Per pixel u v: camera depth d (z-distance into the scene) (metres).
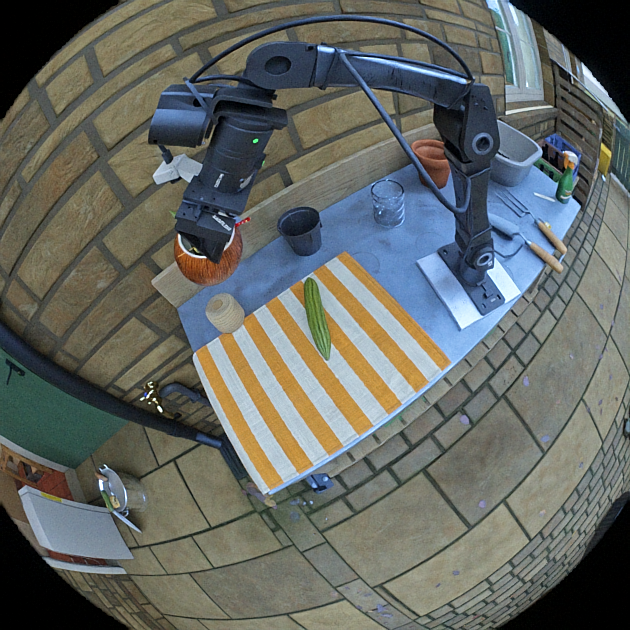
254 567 1.016
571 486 0.757
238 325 0.662
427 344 0.569
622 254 1.229
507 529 0.817
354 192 0.820
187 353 0.945
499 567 0.669
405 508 1.072
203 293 0.763
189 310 0.747
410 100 0.668
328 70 0.198
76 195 0.397
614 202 1.478
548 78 0.775
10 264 0.329
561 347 1.196
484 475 1.040
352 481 1.200
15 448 0.839
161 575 0.961
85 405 1.220
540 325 1.301
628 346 0.935
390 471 1.190
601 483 0.592
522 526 0.788
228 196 0.315
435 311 0.601
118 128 0.363
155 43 0.247
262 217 0.717
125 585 0.729
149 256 0.631
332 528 1.095
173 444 1.450
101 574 0.616
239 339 0.670
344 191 0.798
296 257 0.748
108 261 0.561
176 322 0.825
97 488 1.342
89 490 1.333
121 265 0.594
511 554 0.693
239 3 0.245
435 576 0.798
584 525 0.461
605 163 1.479
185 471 1.357
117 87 0.284
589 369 1.056
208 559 1.060
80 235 0.464
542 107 0.997
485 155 0.289
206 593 0.899
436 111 0.298
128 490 1.154
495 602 0.447
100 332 0.664
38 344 0.515
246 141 0.254
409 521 1.031
